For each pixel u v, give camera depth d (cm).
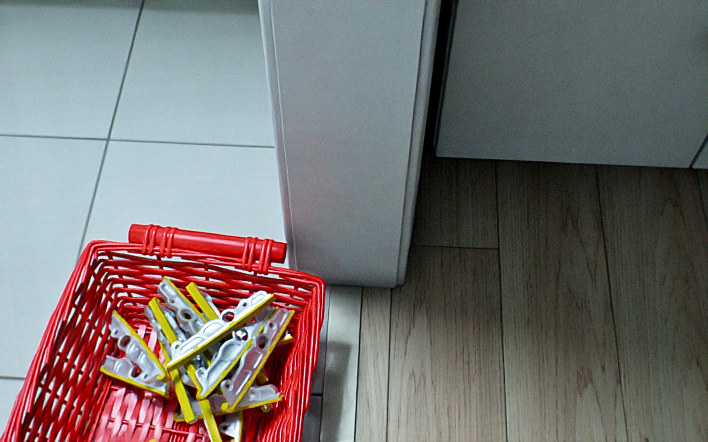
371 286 103.2
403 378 97.3
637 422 94.6
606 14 84.5
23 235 107.3
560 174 112.1
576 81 92.8
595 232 107.4
